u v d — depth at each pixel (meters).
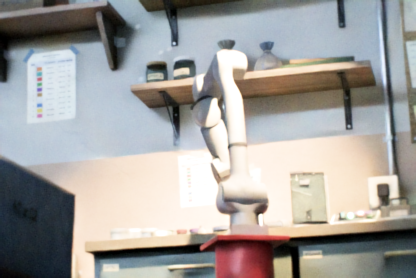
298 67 2.976
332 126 3.115
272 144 3.145
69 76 3.364
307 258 2.472
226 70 2.507
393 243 2.433
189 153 3.202
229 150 2.436
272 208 3.095
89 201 3.240
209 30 3.290
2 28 3.349
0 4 3.304
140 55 3.325
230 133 2.447
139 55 3.326
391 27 3.149
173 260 2.550
